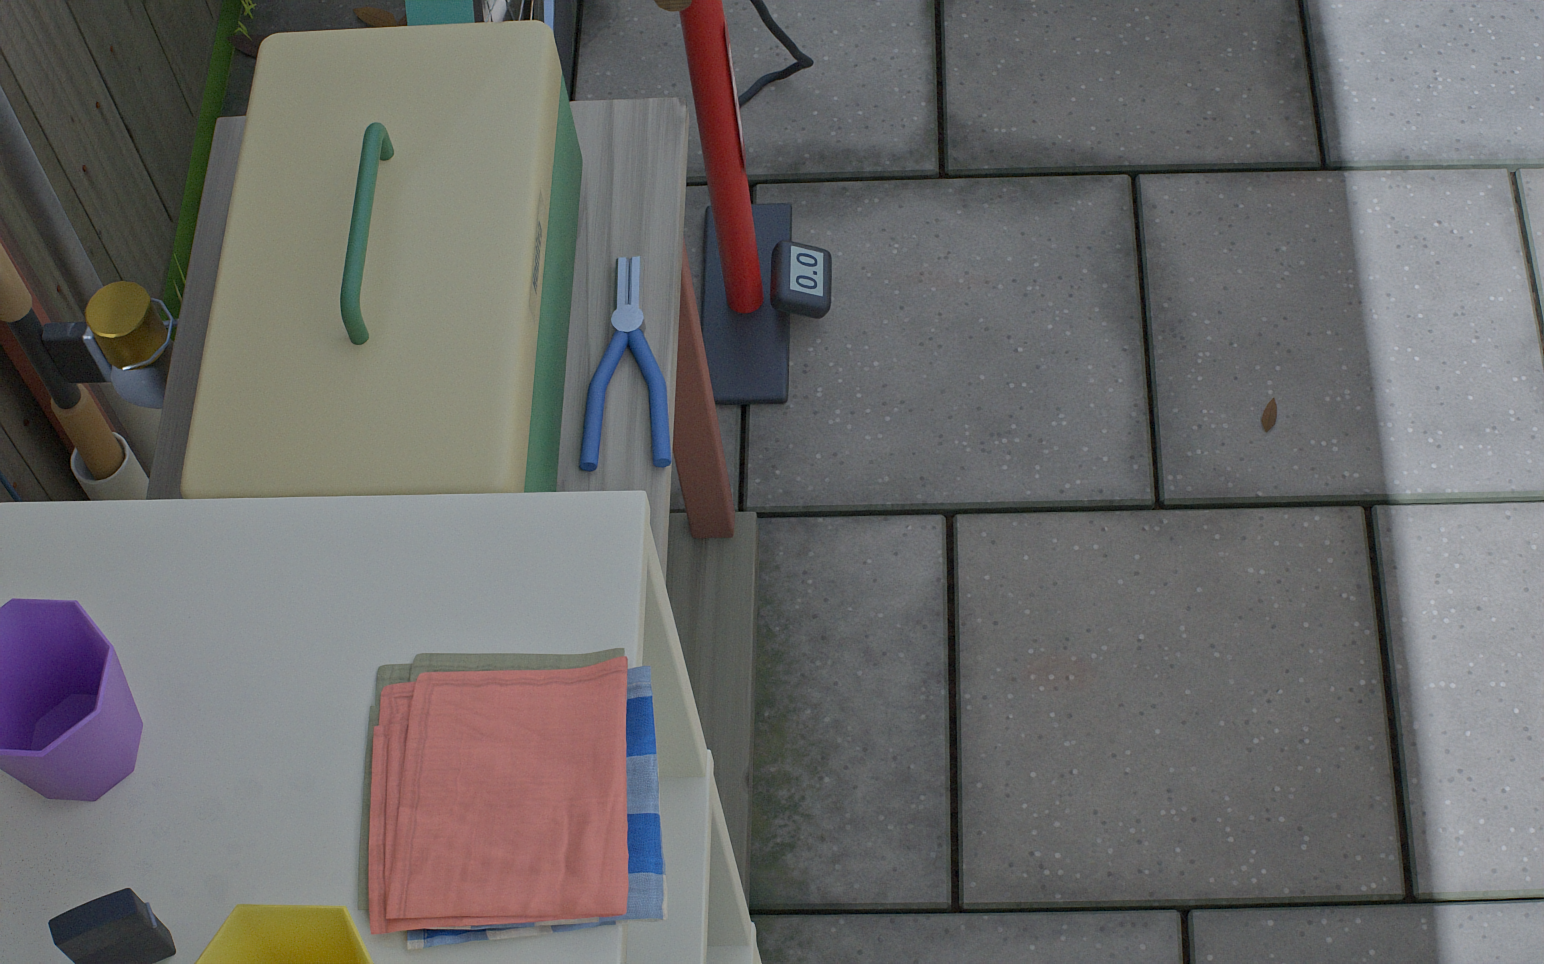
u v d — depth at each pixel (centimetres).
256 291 141.2
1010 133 242.0
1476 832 198.7
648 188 161.0
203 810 101.0
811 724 209.8
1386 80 241.5
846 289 233.6
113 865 100.0
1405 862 199.7
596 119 164.6
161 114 235.1
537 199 143.7
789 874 202.7
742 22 252.9
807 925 200.2
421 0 188.9
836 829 204.5
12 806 101.9
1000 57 247.3
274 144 147.0
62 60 207.9
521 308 138.9
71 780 98.2
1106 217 235.4
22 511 109.8
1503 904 195.1
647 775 99.6
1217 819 201.7
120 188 223.1
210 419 136.7
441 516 107.6
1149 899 198.5
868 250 235.9
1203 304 229.1
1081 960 196.3
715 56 198.1
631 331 153.6
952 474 221.7
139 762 102.5
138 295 158.6
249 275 141.8
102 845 100.5
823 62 249.0
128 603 106.7
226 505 108.9
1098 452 221.5
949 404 225.7
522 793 98.7
